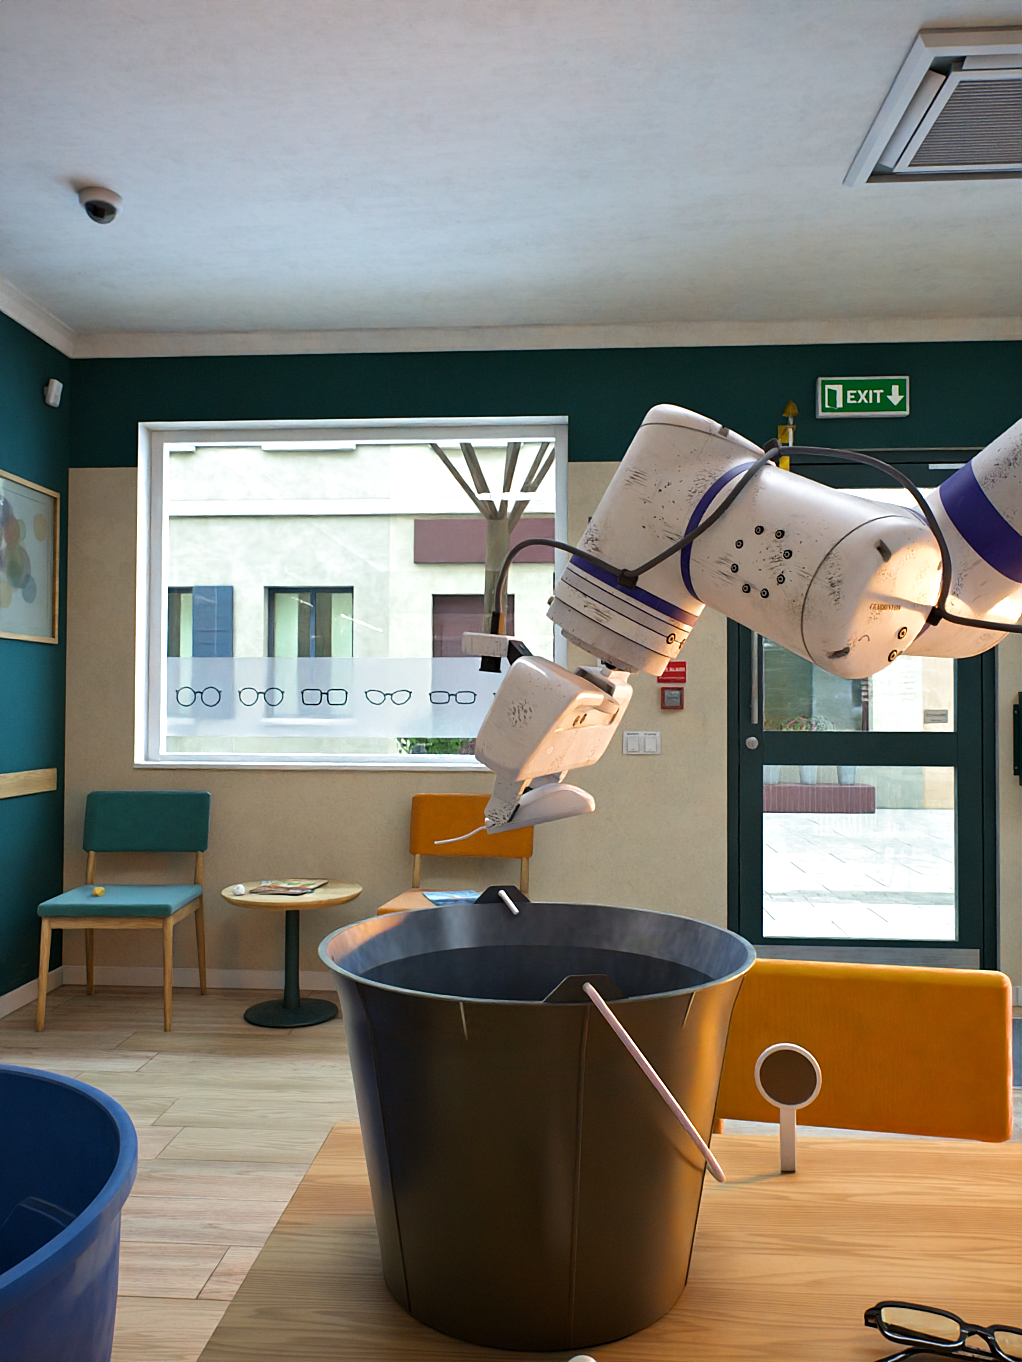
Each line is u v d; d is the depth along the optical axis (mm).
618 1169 656
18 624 3961
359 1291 733
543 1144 644
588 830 4179
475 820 4070
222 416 4321
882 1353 665
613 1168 655
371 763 4337
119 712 4323
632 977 891
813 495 616
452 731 4383
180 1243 2240
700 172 2972
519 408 4237
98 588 4341
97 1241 806
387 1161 695
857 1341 678
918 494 639
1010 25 2327
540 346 4222
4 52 2438
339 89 2579
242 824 4276
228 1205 2409
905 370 4135
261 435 4441
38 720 4119
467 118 2704
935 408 4124
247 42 2397
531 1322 661
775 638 632
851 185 2988
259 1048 3511
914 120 2655
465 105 2645
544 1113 641
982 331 4091
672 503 668
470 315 4068
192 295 3881
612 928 913
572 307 3983
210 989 4237
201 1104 3017
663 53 2432
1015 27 2326
